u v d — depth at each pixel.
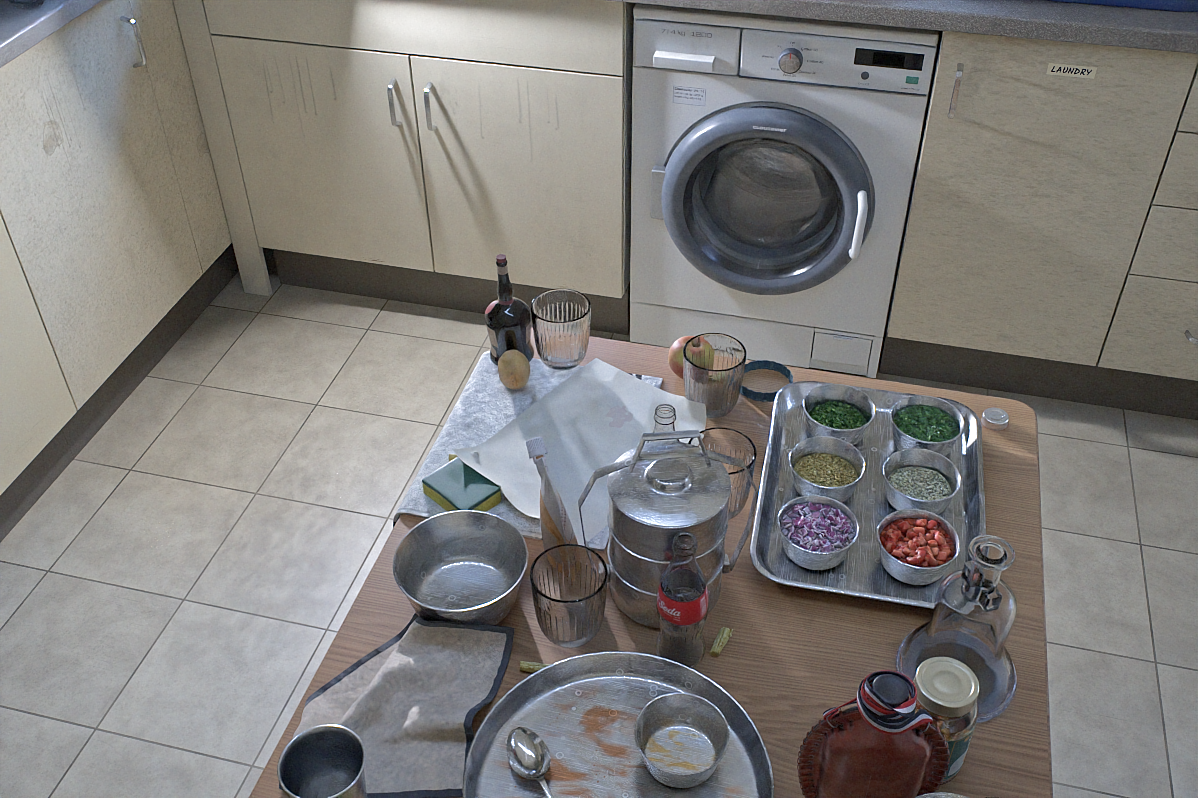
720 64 2.349
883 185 2.429
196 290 2.954
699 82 2.389
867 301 2.615
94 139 2.386
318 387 2.763
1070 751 1.997
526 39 2.411
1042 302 2.490
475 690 1.200
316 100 2.634
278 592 2.282
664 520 1.159
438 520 1.307
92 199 2.409
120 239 2.521
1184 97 2.151
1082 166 2.281
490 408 1.539
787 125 2.352
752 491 1.422
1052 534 2.382
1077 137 2.248
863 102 2.328
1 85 2.112
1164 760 1.982
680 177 2.484
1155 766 1.973
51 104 2.246
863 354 2.709
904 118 2.327
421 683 1.199
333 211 2.820
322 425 2.659
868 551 1.344
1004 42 2.171
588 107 2.473
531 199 2.655
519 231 2.719
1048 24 2.111
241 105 2.694
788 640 1.249
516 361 1.540
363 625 1.270
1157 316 2.442
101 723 2.056
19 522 2.433
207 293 3.006
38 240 2.270
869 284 2.587
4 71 2.114
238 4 2.530
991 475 1.440
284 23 2.531
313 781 1.073
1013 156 2.304
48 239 2.298
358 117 2.634
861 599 1.291
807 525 1.321
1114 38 2.098
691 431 1.164
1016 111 2.246
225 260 3.067
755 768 1.127
